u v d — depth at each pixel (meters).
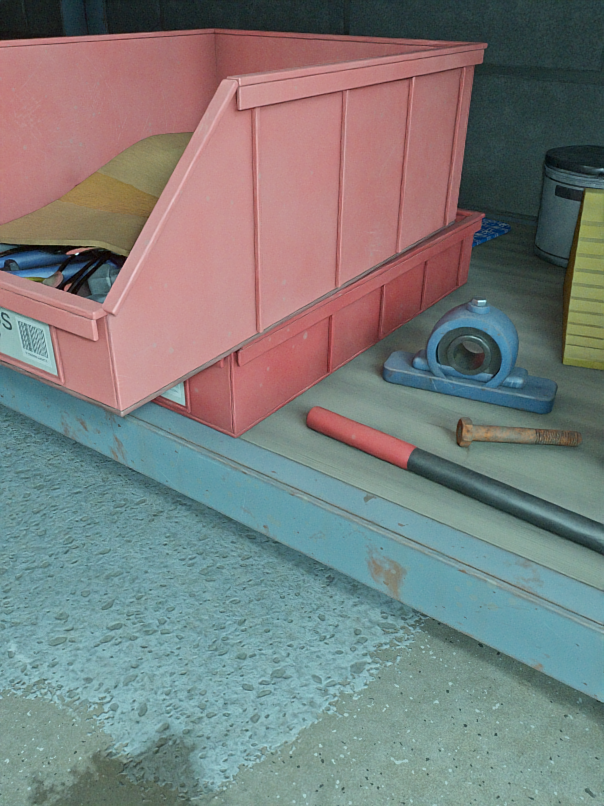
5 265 0.551
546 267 0.842
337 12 1.088
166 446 0.526
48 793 0.512
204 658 0.616
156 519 0.774
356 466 0.490
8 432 0.920
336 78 0.456
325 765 0.533
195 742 0.548
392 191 0.584
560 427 0.536
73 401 0.576
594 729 0.561
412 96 0.557
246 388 0.508
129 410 0.396
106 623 0.648
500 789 0.518
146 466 0.553
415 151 0.598
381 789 0.517
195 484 0.525
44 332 0.400
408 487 0.470
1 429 0.926
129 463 0.566
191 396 0.527
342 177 0.506
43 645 0.626
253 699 0.581
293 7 1.127
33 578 0.696
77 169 0.686
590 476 0.483
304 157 0.465
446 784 0.521
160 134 0.690
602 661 0.375
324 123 0.473
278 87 0.410
